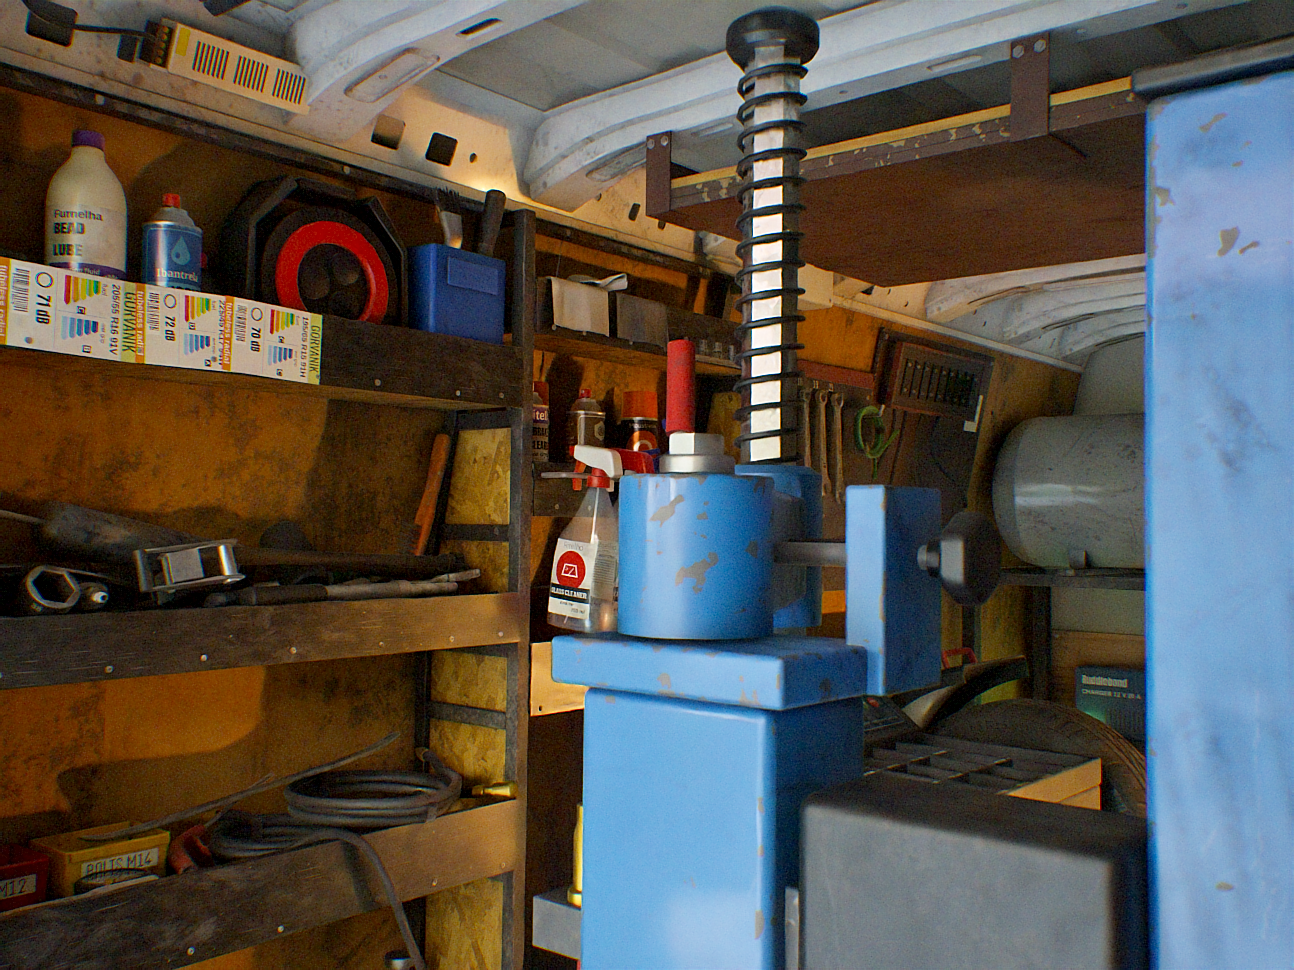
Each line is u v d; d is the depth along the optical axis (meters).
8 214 1.408
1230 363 0.511
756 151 1.034
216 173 1.584
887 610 0.667
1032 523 3.324
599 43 1.687
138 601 1.543
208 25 1.519
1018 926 0.534
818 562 0.738
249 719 1.743
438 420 1.940
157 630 1.380
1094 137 1.465
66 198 1.359
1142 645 3.626
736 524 0.670
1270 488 0.500
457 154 1.859
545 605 2.203
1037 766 2.422
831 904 0.594
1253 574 0.503
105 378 1.528
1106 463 3.192
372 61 1.530
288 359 1.513
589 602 1.803
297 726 1.804
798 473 1.002
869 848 0.582
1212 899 0.509
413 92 1.760
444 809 1.702
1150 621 0.528
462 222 1.899
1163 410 0.527
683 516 0.666
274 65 1.544
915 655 0.691
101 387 1.526
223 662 1.442
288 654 1.509
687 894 0.643
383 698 1.924
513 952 1.801
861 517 0.675
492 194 1.798
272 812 1.770
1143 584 3.108
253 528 1.727
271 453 1.725
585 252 2.113
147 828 1.549
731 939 0.624
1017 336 3.370
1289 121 0.501
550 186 1.951
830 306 2.574
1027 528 3.340
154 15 1.471
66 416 1.501
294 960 1.797
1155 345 0.530
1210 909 0.509
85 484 1.535
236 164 1.602
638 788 0.667
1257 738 0.500
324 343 1.555
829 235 1.959
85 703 1.566
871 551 0.670
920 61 1.560
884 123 2.015
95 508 1.551
